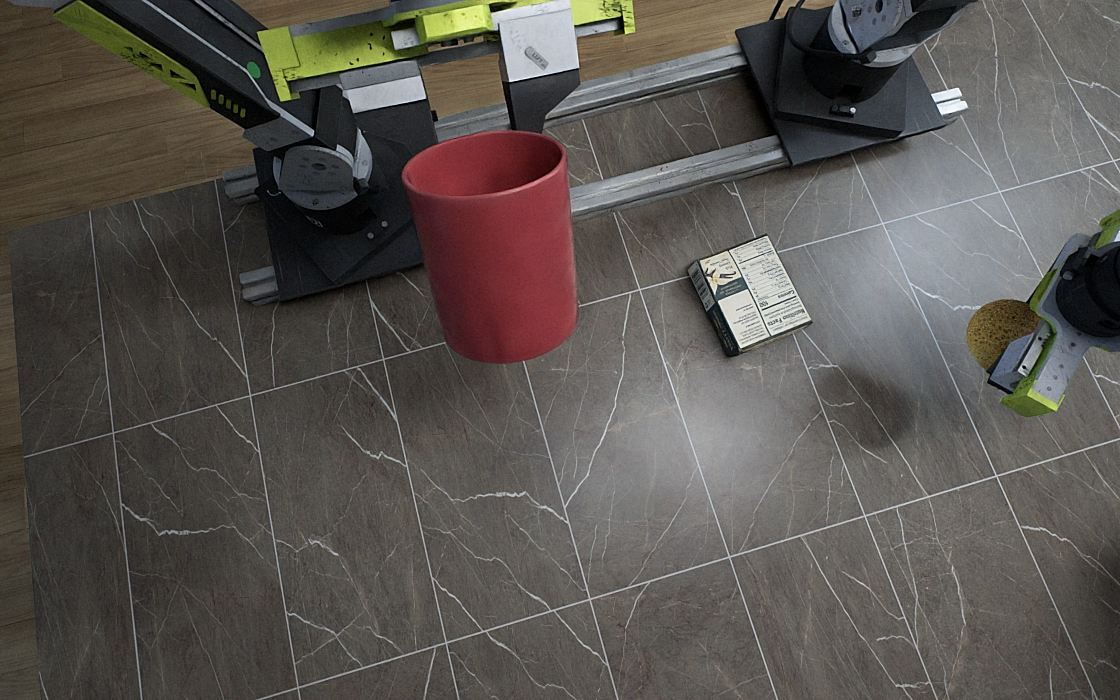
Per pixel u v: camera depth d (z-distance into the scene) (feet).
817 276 2.213
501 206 0.862
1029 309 1.736
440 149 1.034
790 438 2.072
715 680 1.892
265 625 1.937
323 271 2.049
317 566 1.980
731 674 1.896
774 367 2.132
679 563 1.976
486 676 1.898
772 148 2.248
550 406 2.103
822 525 2.003
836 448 2.063
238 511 2.023
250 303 2.199
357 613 1.945
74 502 2.033
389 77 1.000
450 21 0.918
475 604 1.949
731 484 2.036
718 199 2.289
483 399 2.110
